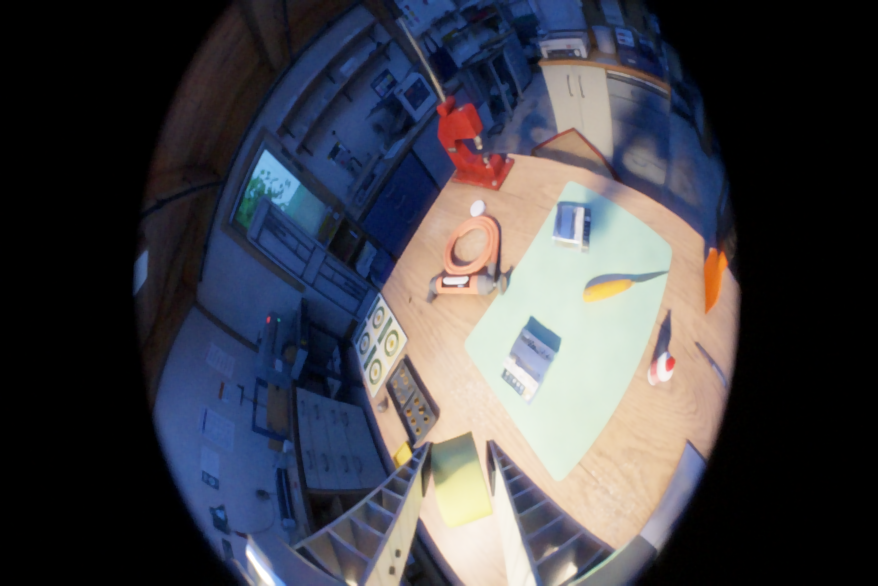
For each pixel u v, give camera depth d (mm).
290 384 1241
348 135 1719
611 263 298
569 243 370
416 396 497
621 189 314
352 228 2122
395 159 1536
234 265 1320
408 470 71
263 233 1477
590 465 200
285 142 1325
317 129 1491
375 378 617
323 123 1503
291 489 732
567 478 218
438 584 624
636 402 181
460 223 650
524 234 477
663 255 200
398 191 1647
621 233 294
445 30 1668
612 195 331
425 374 511
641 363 198
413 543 894
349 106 1587
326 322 2321
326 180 1768
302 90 1073
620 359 233
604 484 162
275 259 1631
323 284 2085
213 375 860
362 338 754
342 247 2125
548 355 323
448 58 1839
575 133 931
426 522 326
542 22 1336
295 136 1371
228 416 817
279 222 1536
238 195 1153
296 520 587
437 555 827
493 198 597
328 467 978
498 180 593
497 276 486
